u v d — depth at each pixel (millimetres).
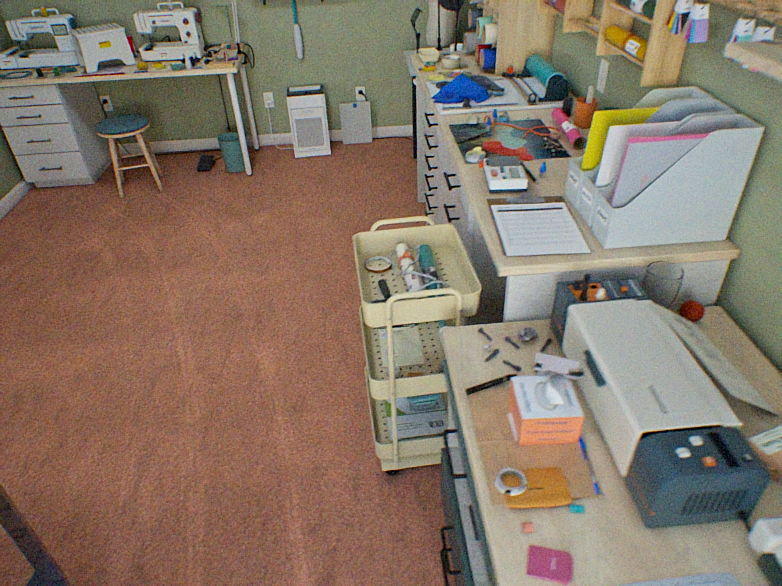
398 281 1801
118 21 4020
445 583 1599
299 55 4203
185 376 2483
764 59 1009
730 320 1497
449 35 3920
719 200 1441
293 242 3361
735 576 964
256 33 4132
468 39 3044
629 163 1379
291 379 2443
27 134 3831
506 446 1193
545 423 1156
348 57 4275
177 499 1989
